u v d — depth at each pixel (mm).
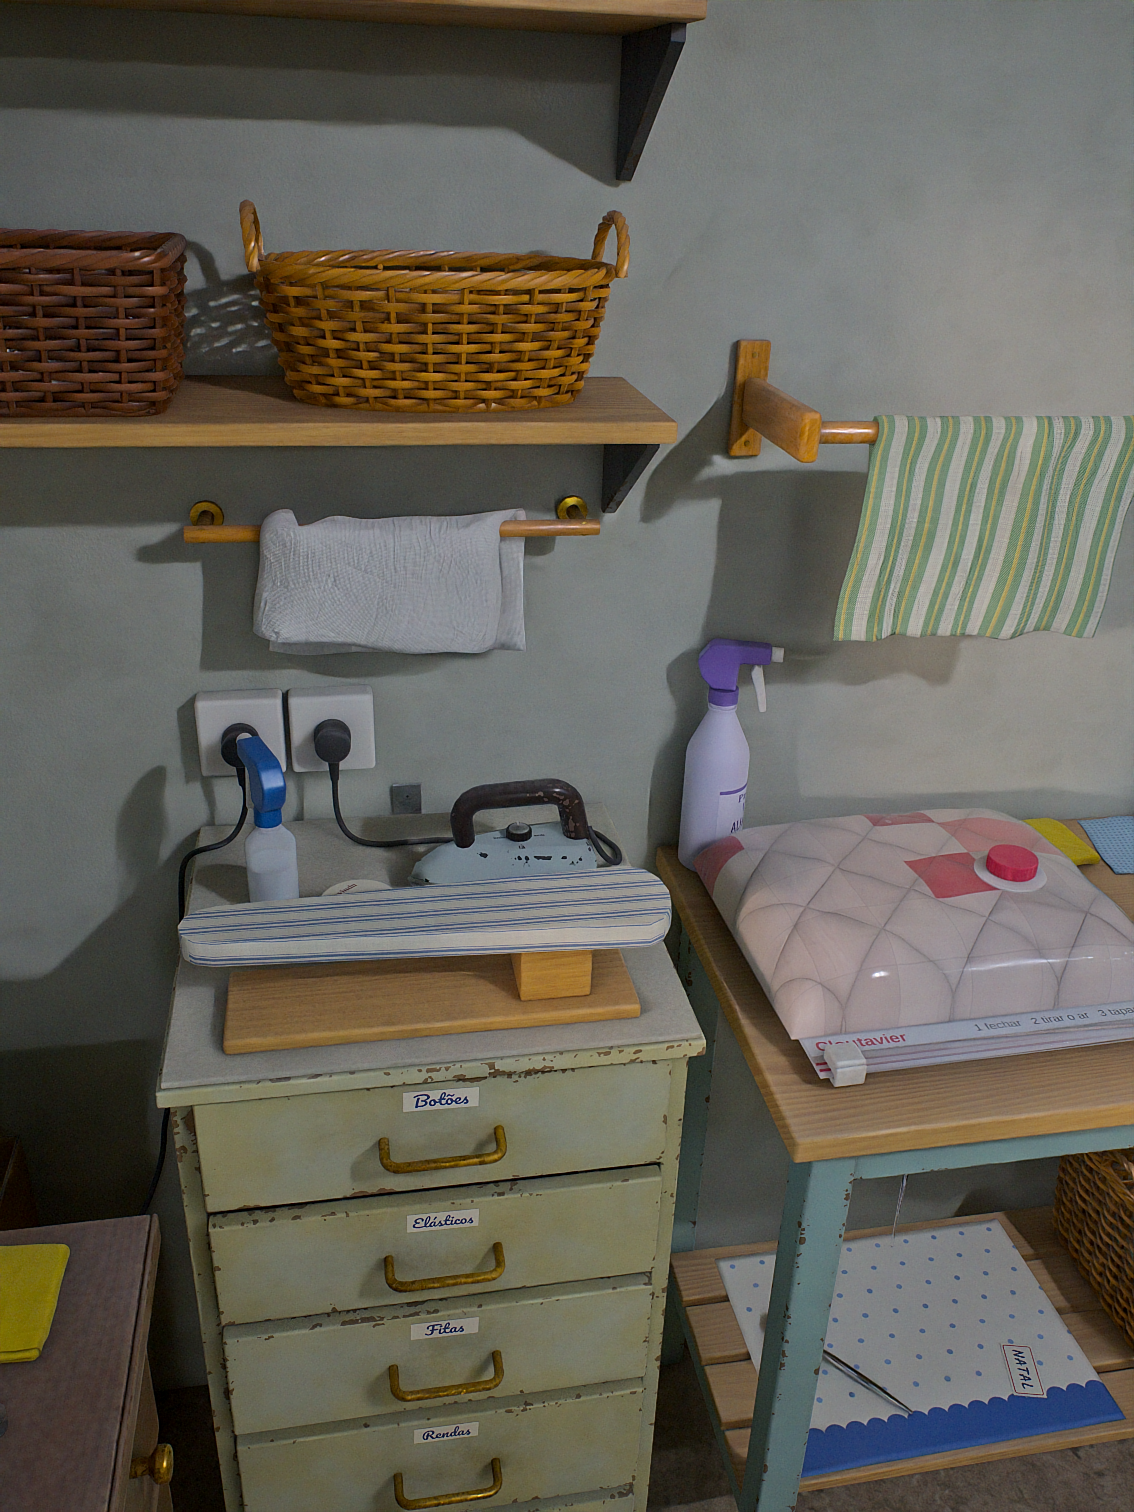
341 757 1255
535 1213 1112
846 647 1377
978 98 1151
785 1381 1201
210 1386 1157
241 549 1207
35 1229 963
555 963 1040
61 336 921
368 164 1082
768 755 1419
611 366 1196
